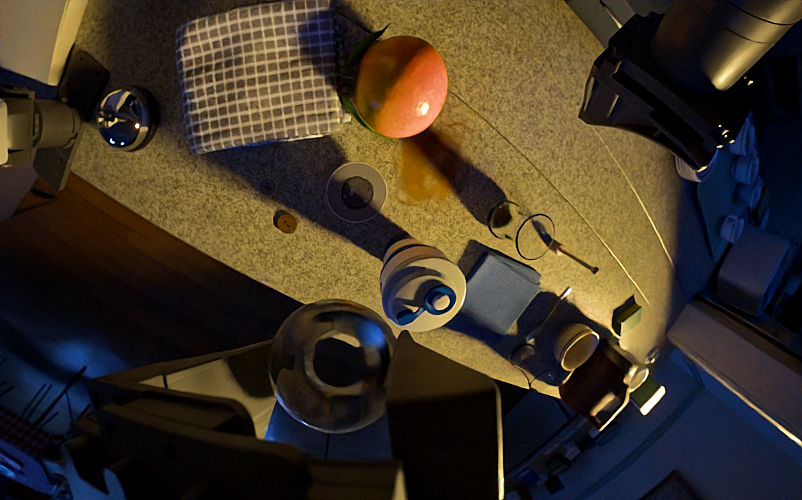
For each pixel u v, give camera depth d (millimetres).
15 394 1210
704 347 558
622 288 532
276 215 343
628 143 398
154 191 296
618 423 1254
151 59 234
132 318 1233
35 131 169
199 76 210
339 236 370
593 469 1322
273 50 222
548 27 306
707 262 615
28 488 823
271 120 246
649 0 221
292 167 326
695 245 560
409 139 339
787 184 1417
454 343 479
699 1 63
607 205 437
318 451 1917
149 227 1093
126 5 196
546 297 484
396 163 348
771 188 1570
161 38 228
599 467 1298
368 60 225
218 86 219
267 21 203
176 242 1151
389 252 330
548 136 369
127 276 1146
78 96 213
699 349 569
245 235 344
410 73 216
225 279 1269
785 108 1459
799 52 964
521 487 1401
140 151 273
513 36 307
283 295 1360
